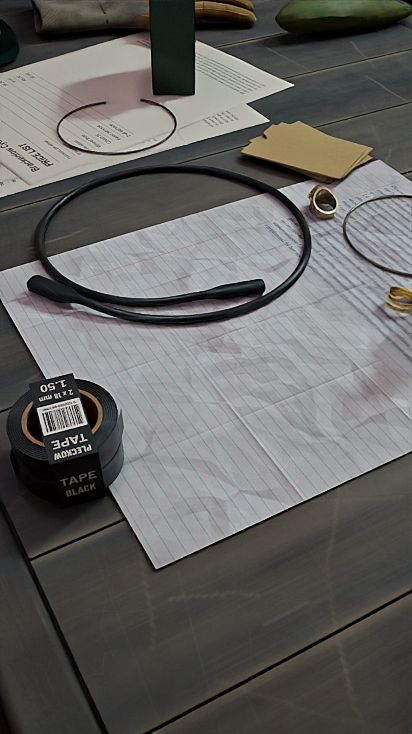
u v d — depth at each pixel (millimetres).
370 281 540
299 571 377
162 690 335
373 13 858
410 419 447
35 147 678
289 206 601
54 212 599
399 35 868
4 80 778
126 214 603
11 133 696
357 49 839
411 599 366
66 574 376
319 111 730
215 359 483
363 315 514
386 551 385
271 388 465
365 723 324
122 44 846
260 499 407
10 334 502
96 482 398
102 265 553
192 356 485
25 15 913
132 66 802
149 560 382
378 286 536
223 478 417
